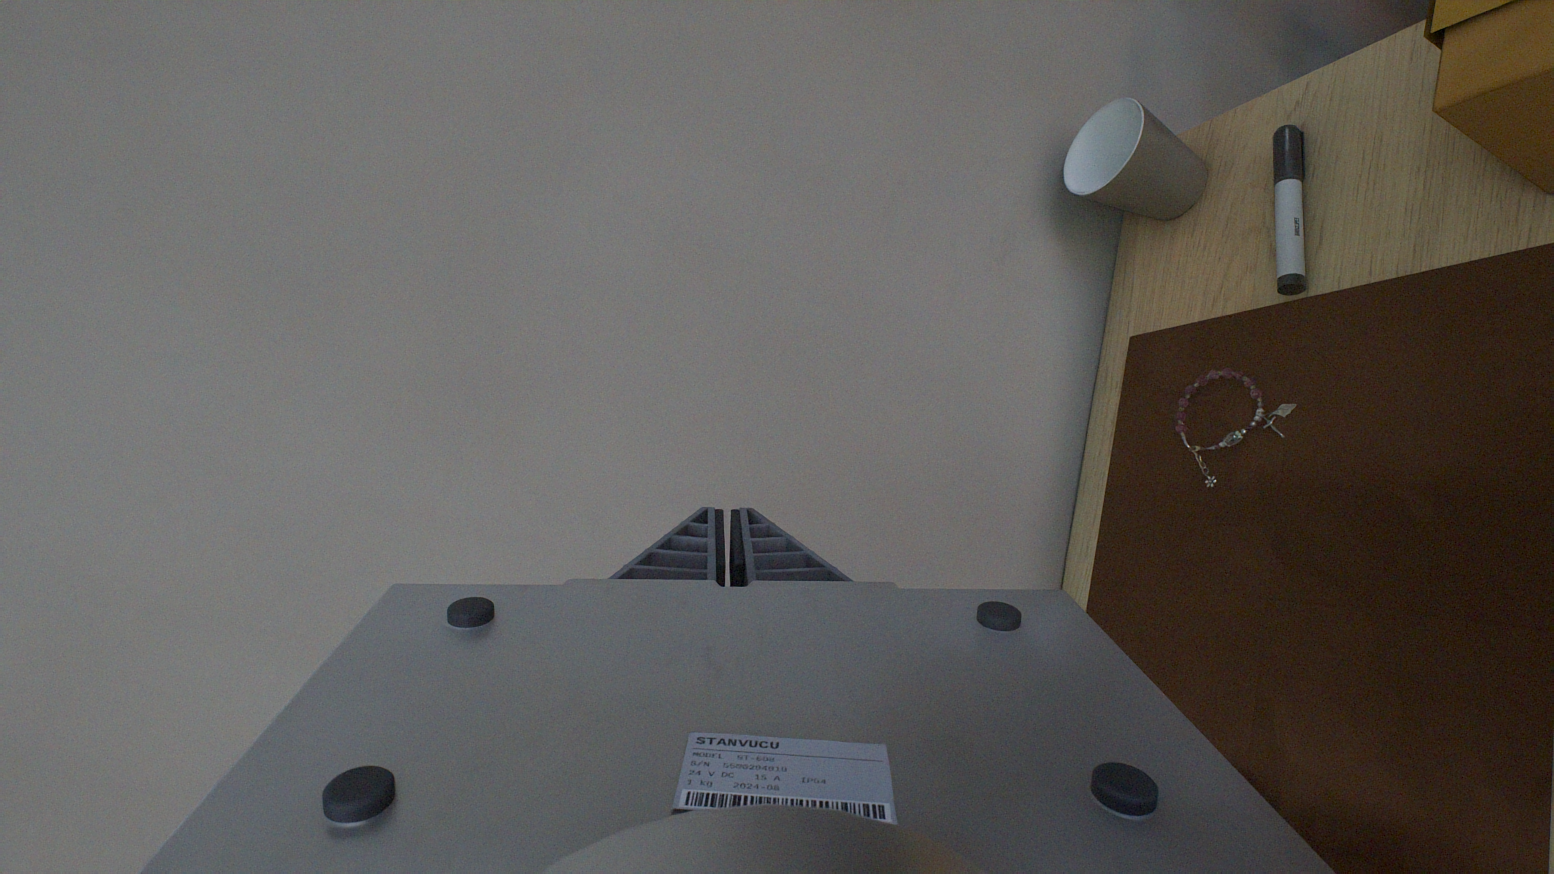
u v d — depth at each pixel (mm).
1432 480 476
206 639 464
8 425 440
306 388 497
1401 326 519
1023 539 698
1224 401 616
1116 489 682
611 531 561
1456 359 485
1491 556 440
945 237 698
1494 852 401
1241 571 562
